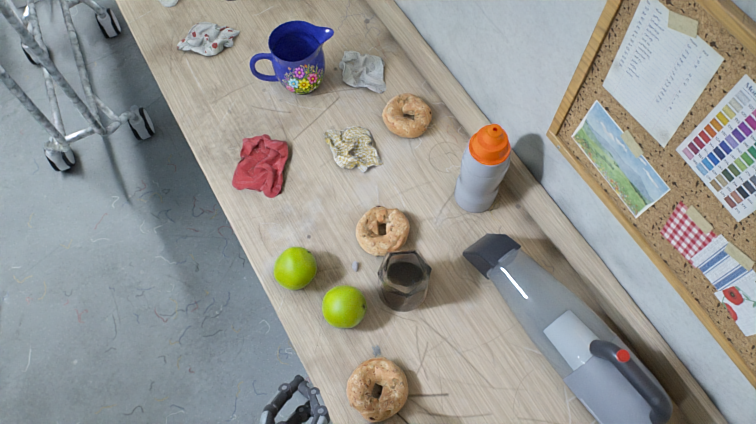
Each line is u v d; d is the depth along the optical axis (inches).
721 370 30.36
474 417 34.74
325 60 46.54
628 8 23.91
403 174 41.96
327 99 44.90
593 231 35.50
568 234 36.96
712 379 31.47
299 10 48.85
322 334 36.98
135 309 72.45
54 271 74.71
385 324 37.21
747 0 19.35
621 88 26.60
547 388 35.42
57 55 90.23
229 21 48.40
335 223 40.33
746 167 22.21
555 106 32.78
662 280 31.49
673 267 29.43
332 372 35.96
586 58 27.54
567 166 34.63
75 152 82.46
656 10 22.60
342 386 35.59
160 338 70.85
